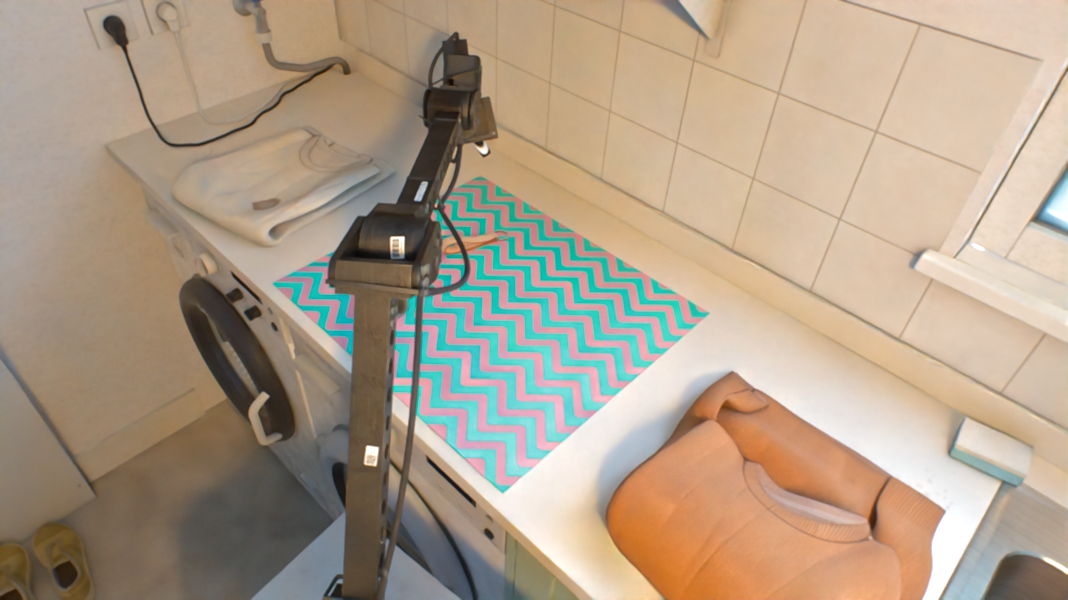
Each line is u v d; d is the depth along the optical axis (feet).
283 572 2.927
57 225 5.146
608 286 4.127
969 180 3.016
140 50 4.966
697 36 3.616
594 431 3.372
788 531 2.725
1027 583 3.066
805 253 3.765
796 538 2.706
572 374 3.621
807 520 2.796
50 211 5.062
